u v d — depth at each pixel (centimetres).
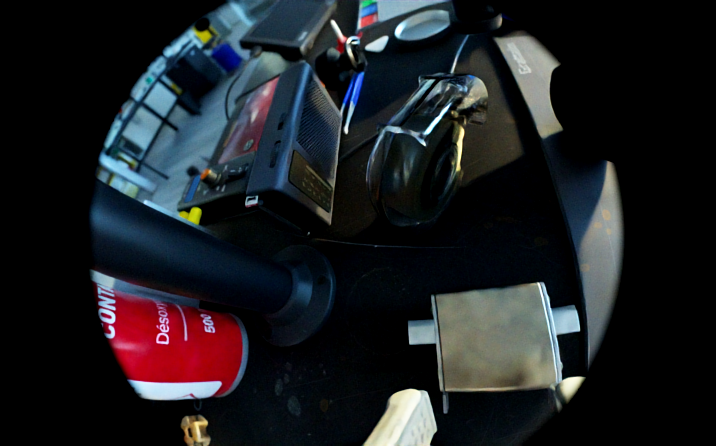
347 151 22.1
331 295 16.3
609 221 10.7
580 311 10.2
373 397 13.1
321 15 37.2
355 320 15.5
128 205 8.0
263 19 37.0
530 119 15.1
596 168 11.9
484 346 9.5
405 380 12.8
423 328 12.0
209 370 15.0
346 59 23.4
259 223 23.7
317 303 16.2
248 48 36.1
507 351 9.0
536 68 16.3
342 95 26.3
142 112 349.3
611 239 10.4
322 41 35.9
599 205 11.3
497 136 16.0
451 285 13.7
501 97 17.1
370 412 12.8
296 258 18.4
